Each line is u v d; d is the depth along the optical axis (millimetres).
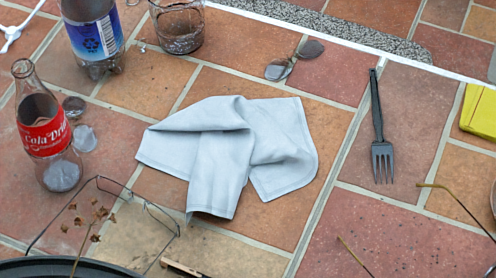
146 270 892
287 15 1975
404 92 1053
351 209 957
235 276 914
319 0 2010
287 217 954
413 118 1029
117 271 742
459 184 970
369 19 1967
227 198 948
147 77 1084
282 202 966
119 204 975
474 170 981
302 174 980
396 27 1949
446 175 978
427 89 1055
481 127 1000
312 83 1067
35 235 953
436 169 985
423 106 1039
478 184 969
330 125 1027
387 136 1014
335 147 1008
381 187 972
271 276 912
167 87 1073
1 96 1077
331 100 1051
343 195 968
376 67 1080
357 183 977
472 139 1007
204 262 925
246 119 1013
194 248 936
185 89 1071
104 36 1012
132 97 1066
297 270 915
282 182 980
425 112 1033
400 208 955
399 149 1003
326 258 922
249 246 935
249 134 997
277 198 970
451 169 983
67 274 749
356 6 1994
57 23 1151
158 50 1112
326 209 958
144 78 1083
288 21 1963
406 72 1072
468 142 1005
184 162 1000
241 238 942
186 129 1007
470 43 1913
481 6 1983
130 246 940
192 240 942
